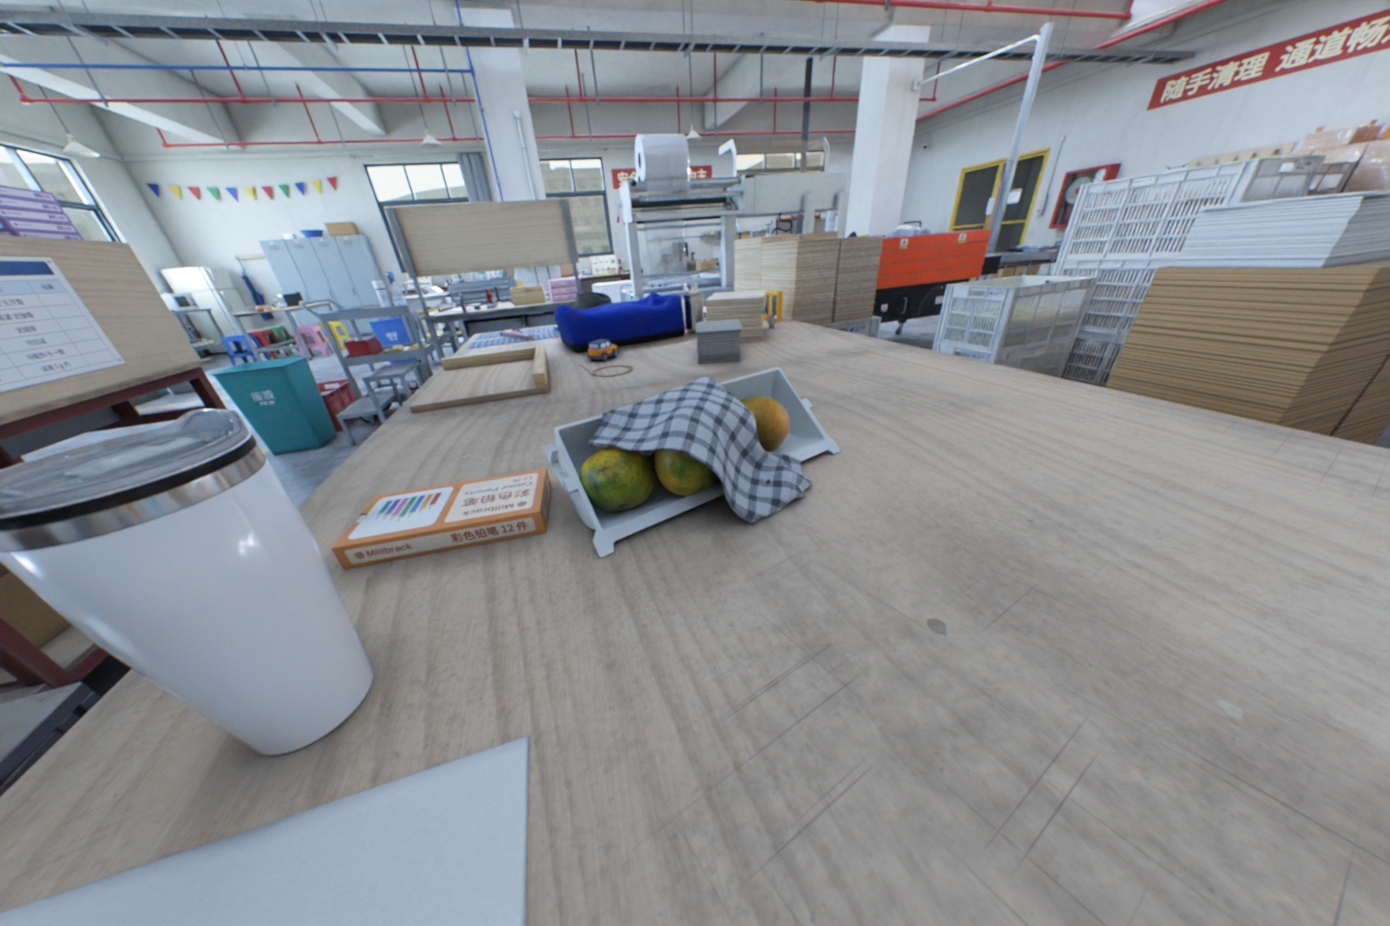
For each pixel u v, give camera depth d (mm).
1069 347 2428
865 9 4543
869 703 244
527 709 257
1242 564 316
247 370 2455
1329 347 1302
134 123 6537
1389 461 423
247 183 7176
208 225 7267
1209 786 196
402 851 198
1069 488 424
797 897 174
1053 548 348
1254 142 5186
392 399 3027
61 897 192
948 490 438
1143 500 397
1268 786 195
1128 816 189
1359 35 4422
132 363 1298
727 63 7037
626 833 198
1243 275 1431
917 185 9789
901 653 271
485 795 216
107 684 1194
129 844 209
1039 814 192
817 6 4412
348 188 7566
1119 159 6389
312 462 2579
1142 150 6134
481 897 181
